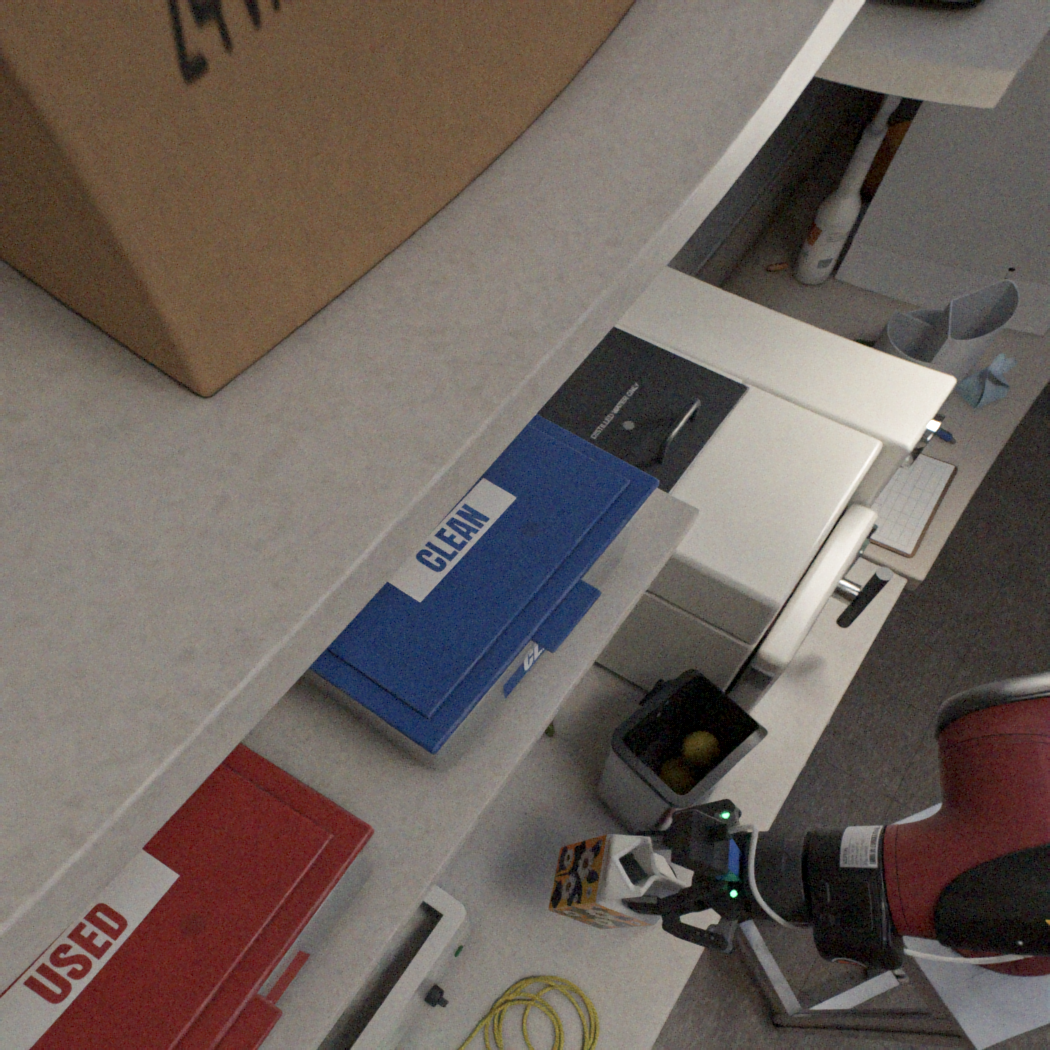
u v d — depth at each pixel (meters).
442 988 0.912
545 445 0.513
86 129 0.154
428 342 0.213
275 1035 0.436
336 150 0.194
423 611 0.456
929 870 0.490
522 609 0.458
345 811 0.405
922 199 1.315
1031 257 1.309
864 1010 1.317
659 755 1.034
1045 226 1.281
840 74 0.809
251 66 0.172
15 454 0.193
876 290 1.426
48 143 0.155
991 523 2.332
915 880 0.493
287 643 0.172
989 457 1.260
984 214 1.297
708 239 1.283
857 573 1.176
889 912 0.510
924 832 0.509
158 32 0.158
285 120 0.181
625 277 0.228
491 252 0.229
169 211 0.169
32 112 0.152
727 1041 1.704
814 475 0.823
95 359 0.208
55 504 0.187
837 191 1.337
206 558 0.181
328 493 0.189
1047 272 1.315
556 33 0.243
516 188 0.241
